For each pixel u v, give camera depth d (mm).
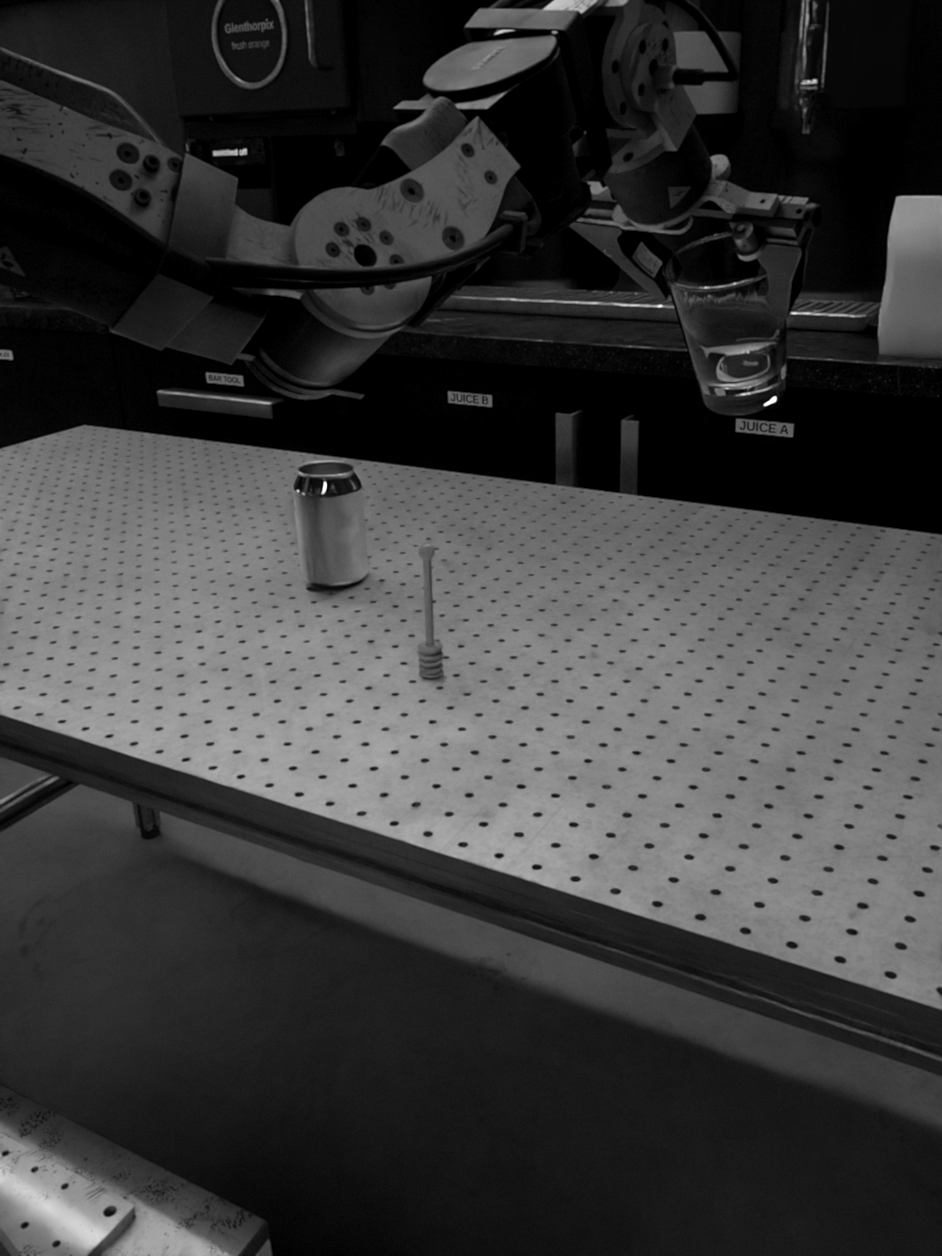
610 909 638
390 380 1643
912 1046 585
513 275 1843
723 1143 1391
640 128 575
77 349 1960
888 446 1313
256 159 1817
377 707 872
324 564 1085
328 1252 1269
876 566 1117
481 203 480
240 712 869
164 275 408
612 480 1514
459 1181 1351
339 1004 1637
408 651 964
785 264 645
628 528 1248
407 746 812
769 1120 1421
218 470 1523
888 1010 570
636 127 573
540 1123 1428
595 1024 1585
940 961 586
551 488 1398
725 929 615
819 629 980
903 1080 1474
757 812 720
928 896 636
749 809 723
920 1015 562
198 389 1846
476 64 516
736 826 706
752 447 1398
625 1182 1343
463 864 683
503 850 690
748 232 623
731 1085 1476
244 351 492
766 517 1269
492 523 1278
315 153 1887
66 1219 759
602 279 2079
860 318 1442
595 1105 1452
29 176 406
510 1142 1402
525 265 1830
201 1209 776
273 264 416
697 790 746
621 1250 1261
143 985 1686
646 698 870
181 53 1801
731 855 678
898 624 985
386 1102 1467
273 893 1886
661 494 1484
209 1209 775
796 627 986
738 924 619
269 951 1750
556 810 729
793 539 1198
